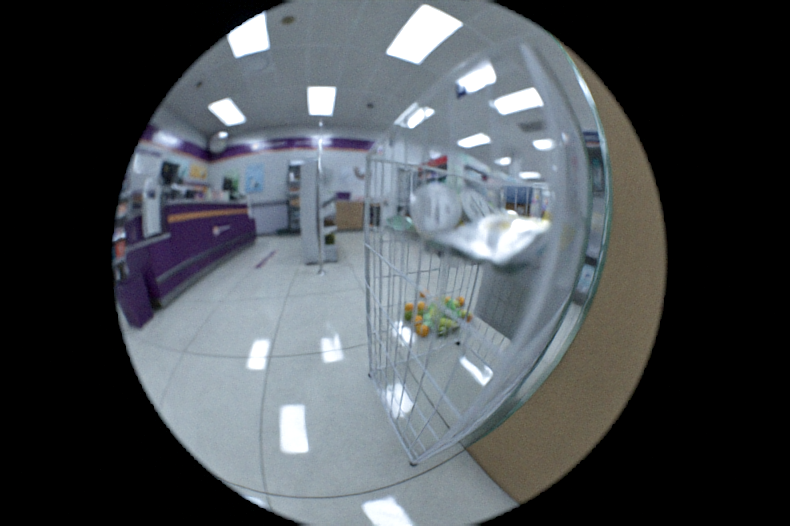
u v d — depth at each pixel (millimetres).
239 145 2793
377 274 1603
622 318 50
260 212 3719
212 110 1219
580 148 70
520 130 2754
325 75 1673
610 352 54
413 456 254
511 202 1175
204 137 1840
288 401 386
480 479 133
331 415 376
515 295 462
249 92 1390
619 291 60
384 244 2965
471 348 689
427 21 543
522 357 74
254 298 993
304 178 1494
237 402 293
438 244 196
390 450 276
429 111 3046
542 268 63
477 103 2310
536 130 2420
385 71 1731
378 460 242
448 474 179
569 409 77
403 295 1221
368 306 459
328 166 4125
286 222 4120
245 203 2228
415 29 726
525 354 76
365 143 4274
